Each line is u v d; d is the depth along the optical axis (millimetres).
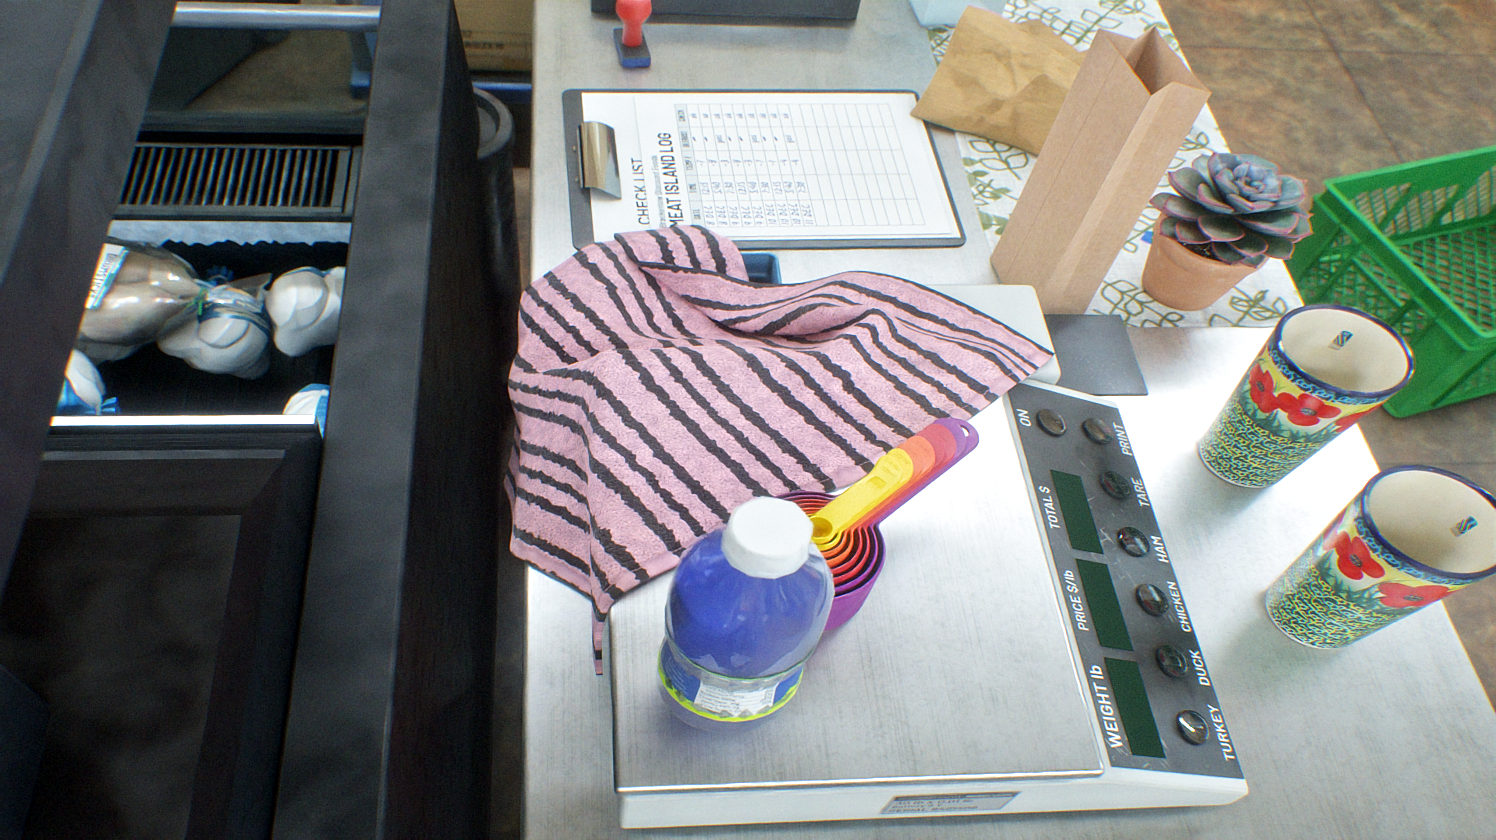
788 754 662
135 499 659
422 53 1087
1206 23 2723
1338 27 2755
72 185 386
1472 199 2437
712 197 1052
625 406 785
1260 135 2504
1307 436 838
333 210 1367
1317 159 2473
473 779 1263
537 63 1148
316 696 729
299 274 1309
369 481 820
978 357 834
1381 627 798
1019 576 739
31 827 538
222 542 628
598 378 803
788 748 664
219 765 593
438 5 1130
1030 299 916
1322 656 839
